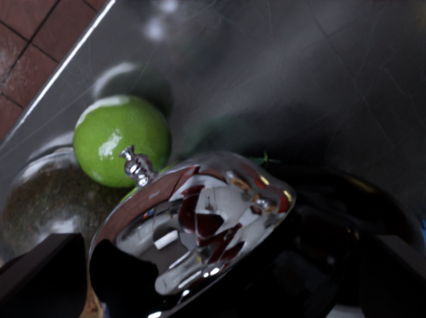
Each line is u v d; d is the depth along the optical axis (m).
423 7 0.209
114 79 0.219
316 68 0.225
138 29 0.204
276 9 0.204
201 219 0.080
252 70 0.222
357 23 0.212
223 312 0.072
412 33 0.217
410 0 0.207
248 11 0.203
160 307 0.074
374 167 0.271
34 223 0.205
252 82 0.227
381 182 0.280
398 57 0.225
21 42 1.036
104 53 0.210
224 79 0.224
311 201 0.197
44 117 0.229
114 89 0.223
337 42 0.217
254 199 0.086
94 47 0.208
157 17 0.202
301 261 0.077
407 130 0.255
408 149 0.264
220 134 0.246
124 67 0.216
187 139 0.246
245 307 0.072
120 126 0.181
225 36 0.210
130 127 0.183
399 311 0.073
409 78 0.233
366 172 0.273
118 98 0.194
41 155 0.244
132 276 0.079
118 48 0.209
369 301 0.087
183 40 0.209
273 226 0.082
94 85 0.220
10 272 0.069
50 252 0.078
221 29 0.208
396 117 0.249
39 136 0.236
